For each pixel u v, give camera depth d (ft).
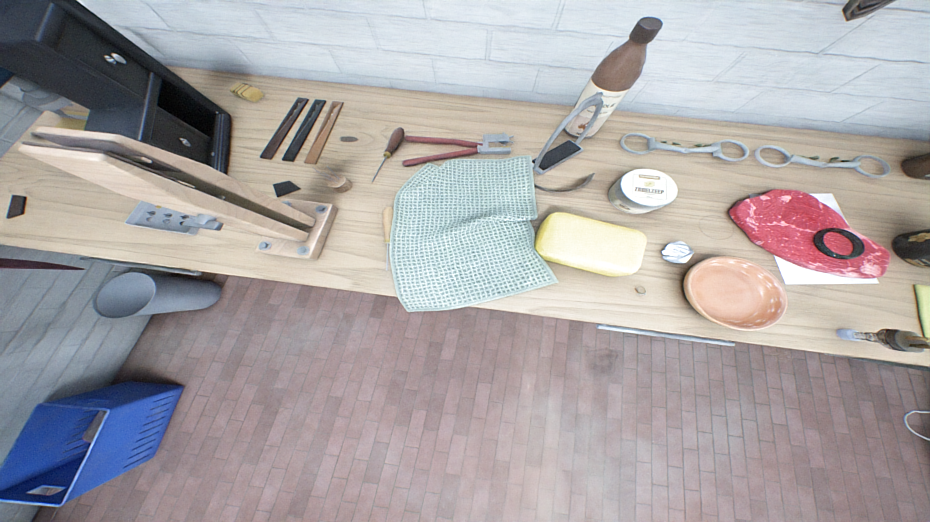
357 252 1.380
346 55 1.574
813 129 1.674
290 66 1.714
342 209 1.460
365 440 3.563
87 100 1.162
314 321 4.061
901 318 1.277
